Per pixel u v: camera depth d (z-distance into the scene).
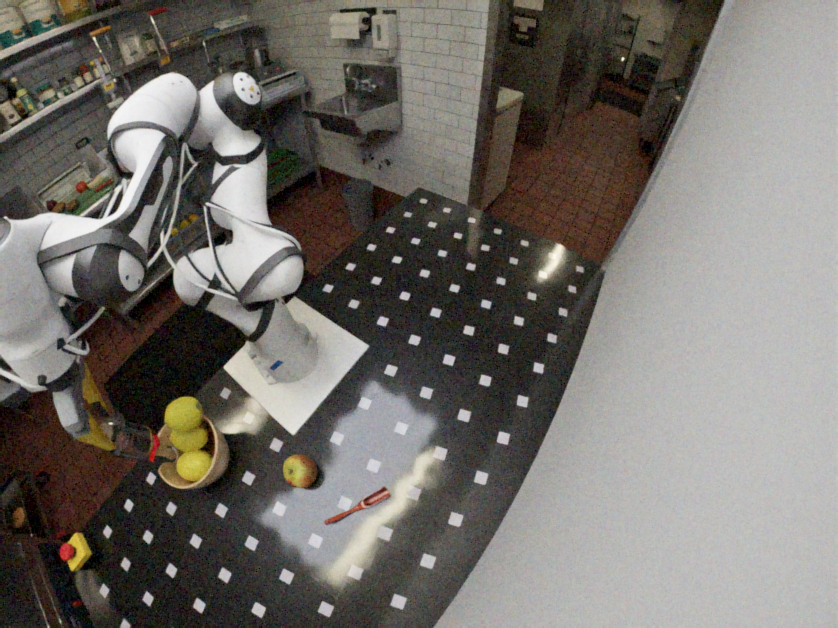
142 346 1.596
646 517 0.179
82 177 1.235
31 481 0.866
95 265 0.224
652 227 0.585
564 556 0.254
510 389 0.746
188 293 0.468
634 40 5.207
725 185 0.277
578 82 3.114
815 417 0.082
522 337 0.836
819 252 0.110
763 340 0.146
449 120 1.575
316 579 0.480
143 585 0.404
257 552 0.502
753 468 0.108
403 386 0.753
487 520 0.563
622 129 3.794
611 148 3.297
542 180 2.684
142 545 0.460
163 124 0.335
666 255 0.433
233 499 0.567
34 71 0.783
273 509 0.564
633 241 0.730
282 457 0.637
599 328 0.708
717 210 0.286
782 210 0.157
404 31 1.305
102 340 1.614
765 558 0.070
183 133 0.453
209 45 1.585
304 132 2.332
